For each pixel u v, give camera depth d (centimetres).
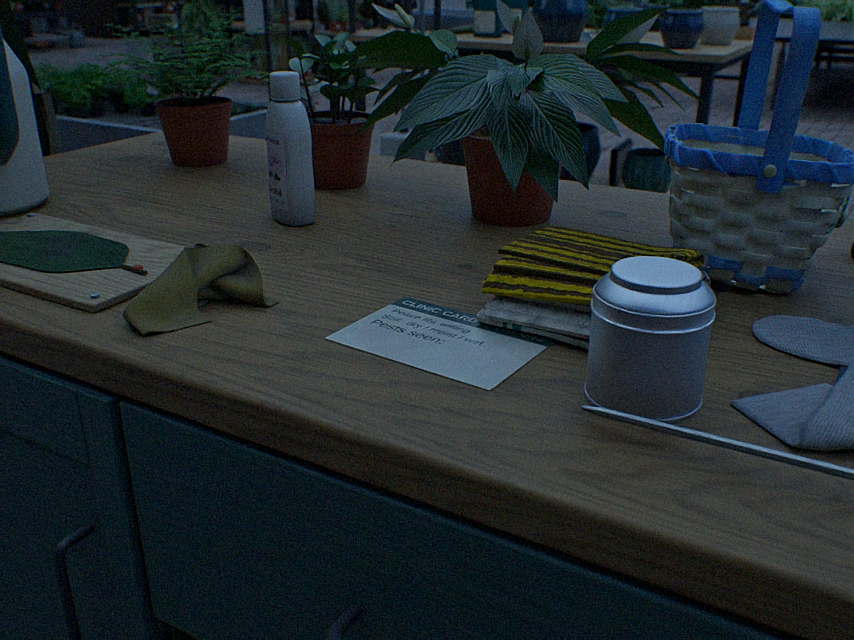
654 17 95.3
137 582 71.3
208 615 68.0
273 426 55.9
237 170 115.9
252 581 63.2
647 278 51.8
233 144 131.7
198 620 69.0
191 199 102.2
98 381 64.7
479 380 58.6
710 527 43.7
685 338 51.2
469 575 51.3
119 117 543.6
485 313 66.4
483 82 79.5
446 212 97.0
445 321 68.0
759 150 83.4
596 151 384.5
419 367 60.4
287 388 57.7
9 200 94.3
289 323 67.9
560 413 54.6
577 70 73.9
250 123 504.4
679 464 49.1
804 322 66.9
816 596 39.9
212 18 666.8
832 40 669.4
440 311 69.9
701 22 315.8
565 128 79.7
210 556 64.9
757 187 67.8
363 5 953.1
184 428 61.1
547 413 54.6
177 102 121.4
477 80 79.5
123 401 64.3
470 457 49.8
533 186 89.6
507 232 90.1
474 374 59.4
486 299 72.6
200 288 69.7
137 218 94.8
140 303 66.8
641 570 44.6
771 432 52.1
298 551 59.1
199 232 90.1
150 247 83.0
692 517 44.5
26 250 81.4
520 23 72.3
